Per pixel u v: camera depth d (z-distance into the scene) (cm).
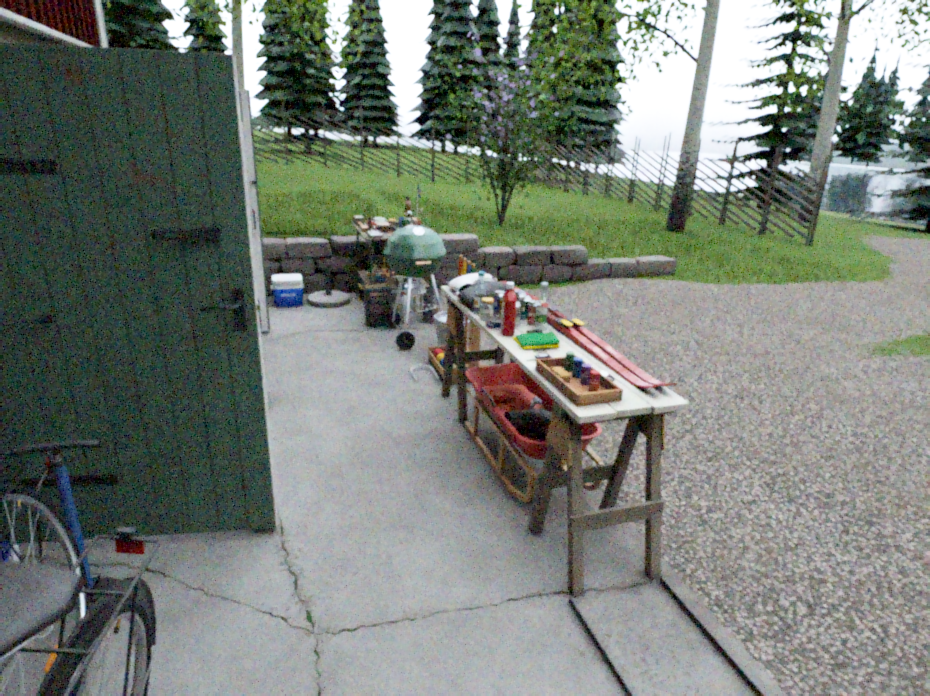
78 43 396.4
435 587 221.9
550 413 282.7
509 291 265.8
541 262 652.6
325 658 191.0
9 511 228.0
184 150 192.9
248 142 426.7
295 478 286.1
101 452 224.8
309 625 203.2
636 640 201.9
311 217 698.2
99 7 461.3
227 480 236.2
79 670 101.0
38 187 190.8
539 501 242.5
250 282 210.5
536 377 228.9
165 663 187.3
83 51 179.7
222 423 227.5
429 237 440.3
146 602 149.6
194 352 216.4
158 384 218.7
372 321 498.4
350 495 274.6
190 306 211.4
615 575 231.0
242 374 221.8
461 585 223.3
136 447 226.1
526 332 275.3
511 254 638.6
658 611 214.4
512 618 209.2
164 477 232.0
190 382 220.2
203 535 245.0
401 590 219.9
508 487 279.9
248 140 426.3
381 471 294.3
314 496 272.9
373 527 253.5
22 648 103.1
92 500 231.2
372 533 249.8
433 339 477.0
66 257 199.2
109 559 230.0
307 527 252.1
